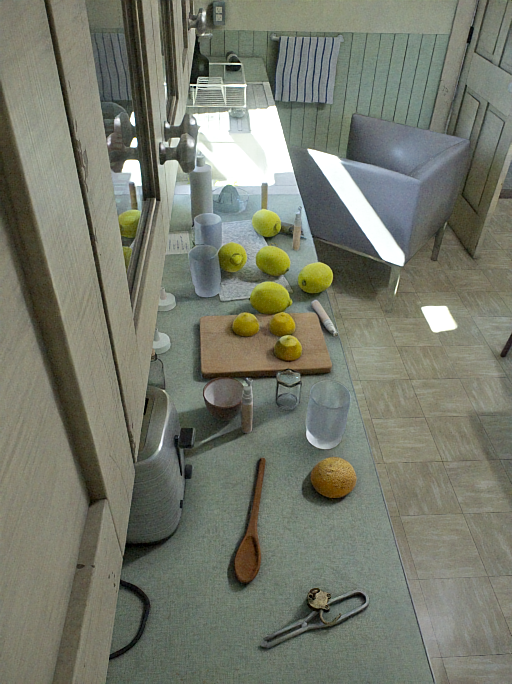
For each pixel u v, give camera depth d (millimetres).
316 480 882
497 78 2934
